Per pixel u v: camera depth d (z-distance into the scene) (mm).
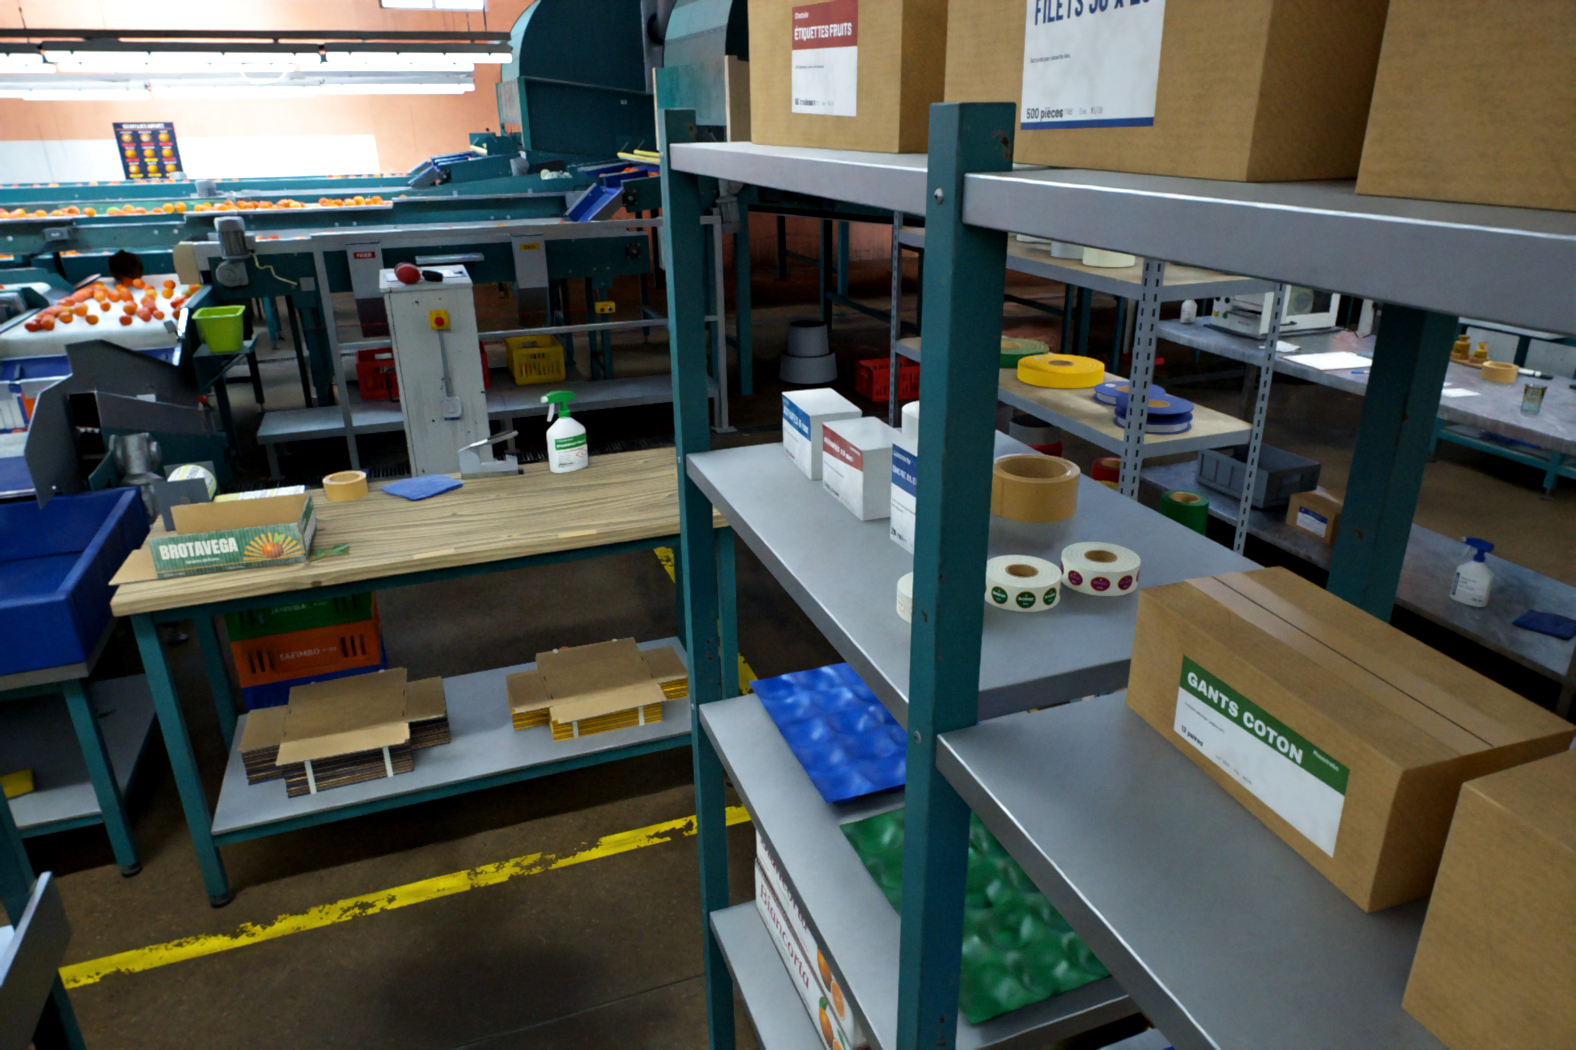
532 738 2775
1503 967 474
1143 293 2627
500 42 5905
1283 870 627
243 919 2462
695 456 1392
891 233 13203
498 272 5951
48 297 5412
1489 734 585
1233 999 537
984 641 901
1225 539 4561
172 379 4417
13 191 7916
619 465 2950
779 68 1101
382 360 6292
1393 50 415
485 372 6142
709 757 1593
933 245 660
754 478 1306
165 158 10194
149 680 2259
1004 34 717
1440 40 396
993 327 666
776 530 1144
